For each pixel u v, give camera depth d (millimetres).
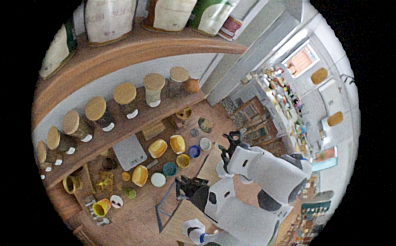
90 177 361
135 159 531
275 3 391
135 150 549
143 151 567
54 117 121
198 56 433
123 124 309
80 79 64
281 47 983
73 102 175
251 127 2167
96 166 417
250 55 1069
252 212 143
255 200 1708
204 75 628
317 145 1944
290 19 422
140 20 129
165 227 551
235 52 238
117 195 414
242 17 276
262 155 221
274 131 1631
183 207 679
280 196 132
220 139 1903
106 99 297
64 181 196
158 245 800
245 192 1696
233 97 2329
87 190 323
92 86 206
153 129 573
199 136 767
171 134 692
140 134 611
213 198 188
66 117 134
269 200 195
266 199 204
